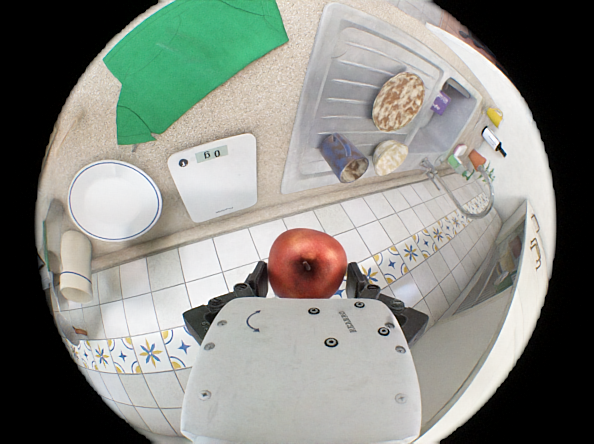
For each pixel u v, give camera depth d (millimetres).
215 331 87
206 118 302
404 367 61
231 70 238
